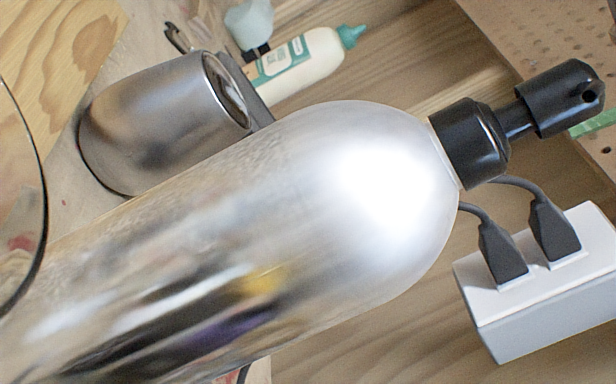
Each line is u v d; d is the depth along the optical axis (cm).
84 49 51.7
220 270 22.0
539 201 44.6
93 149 45.9
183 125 44.7
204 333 22.7
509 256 45.8
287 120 23.5
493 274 46.6
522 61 74.5
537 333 46.9
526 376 57.2
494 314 46.1
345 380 67.3
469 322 64.8
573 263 45.9
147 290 22.6
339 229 21.1
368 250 21.3
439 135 22.7
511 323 46.1
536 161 77.5
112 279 23.0
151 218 23.4
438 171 22.4
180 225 22.7
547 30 75.6
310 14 130.4
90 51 52.5
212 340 22.9
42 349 23.6
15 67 41.4
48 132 41.3
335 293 22.1
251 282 21.9
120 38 64.9
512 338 47.0
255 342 23.3
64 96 45.3
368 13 130.3
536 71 70.5
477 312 47.0
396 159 21.6
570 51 70.1
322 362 70.8
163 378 23.9
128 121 44.8
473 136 22.3
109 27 58.5
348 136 21.8
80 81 48.5
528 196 73.8
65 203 42.8
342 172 21.2
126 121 44.8
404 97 105.0
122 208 25.1
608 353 55.0
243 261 21.8
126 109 44.9
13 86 40.2
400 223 21.4
